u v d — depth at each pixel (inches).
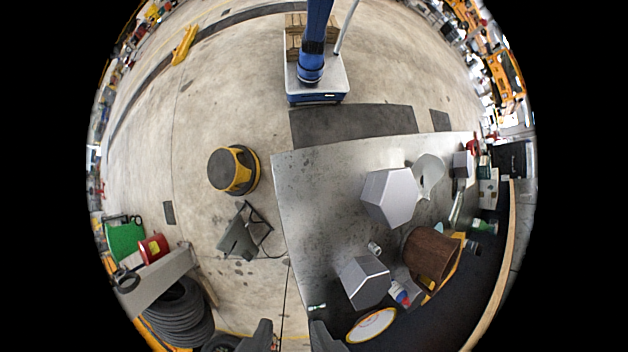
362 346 8.90
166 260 21.46
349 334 9.10
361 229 11.61
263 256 42.23
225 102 42.77
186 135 39.93
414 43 59.83
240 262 40.89
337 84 36.76
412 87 54.06
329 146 11.56
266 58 45.34
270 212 43.40
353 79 49.18
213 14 41.76
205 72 41.60
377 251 10.64
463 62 97.57
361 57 50.60
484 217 15.17
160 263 17.90
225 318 36.44
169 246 35.02
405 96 52.64
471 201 15.67
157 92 35.80
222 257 39.95
